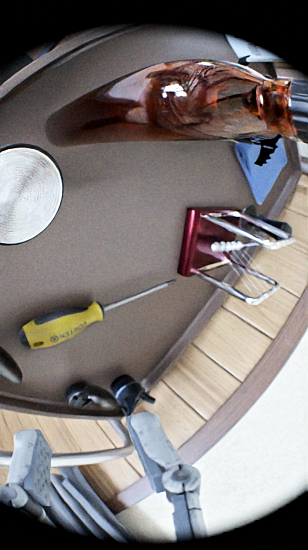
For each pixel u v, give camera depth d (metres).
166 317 0.413
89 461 0.279
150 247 0.318
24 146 0.100
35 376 0.291
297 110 0.053
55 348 0.293
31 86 0.134
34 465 0.058
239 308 0.505
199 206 0.339
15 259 0.212
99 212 0.249
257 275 0.372
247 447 0.351
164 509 0.341
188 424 0.439
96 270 0.282
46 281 0.246
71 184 0.214
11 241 0.116
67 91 0.158
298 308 0.412
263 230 0.400
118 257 0.293
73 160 0.203
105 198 0.245
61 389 0.334
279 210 0.482
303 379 0.360
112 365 0.383
